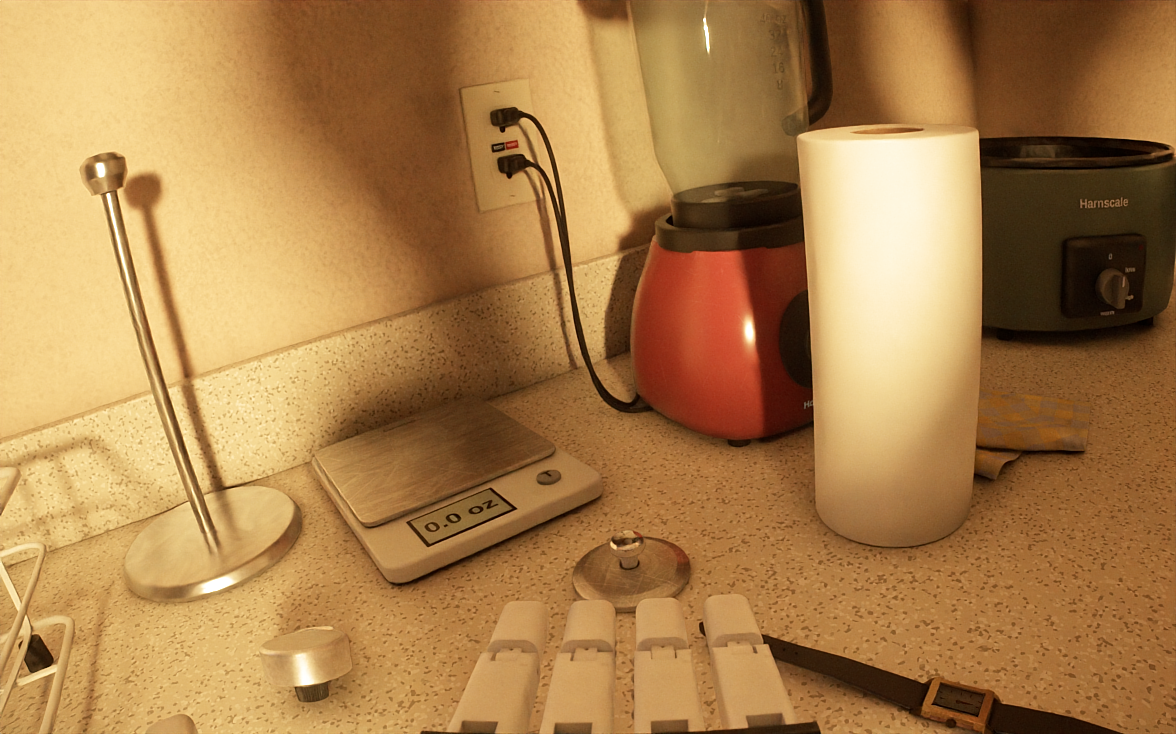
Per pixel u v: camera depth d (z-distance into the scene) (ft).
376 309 2.127
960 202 1.132
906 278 1.162
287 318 1.988
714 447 1.830
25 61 1.471
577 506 1.622
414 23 2.002
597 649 0.623
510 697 0.519
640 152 2.505
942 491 1.287
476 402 2.115
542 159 2.317
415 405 2.183
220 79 1.746
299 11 1.817
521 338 2.331
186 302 1.820
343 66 1.922
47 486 1.627
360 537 1.544
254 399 1.915
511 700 0.515
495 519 1.534
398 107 2.036
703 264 1.766
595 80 2.357
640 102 2.464
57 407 1.665
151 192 1.710
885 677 1.005
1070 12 2.932
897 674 1.008
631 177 2.506
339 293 2.057
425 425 2.005
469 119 2.141
